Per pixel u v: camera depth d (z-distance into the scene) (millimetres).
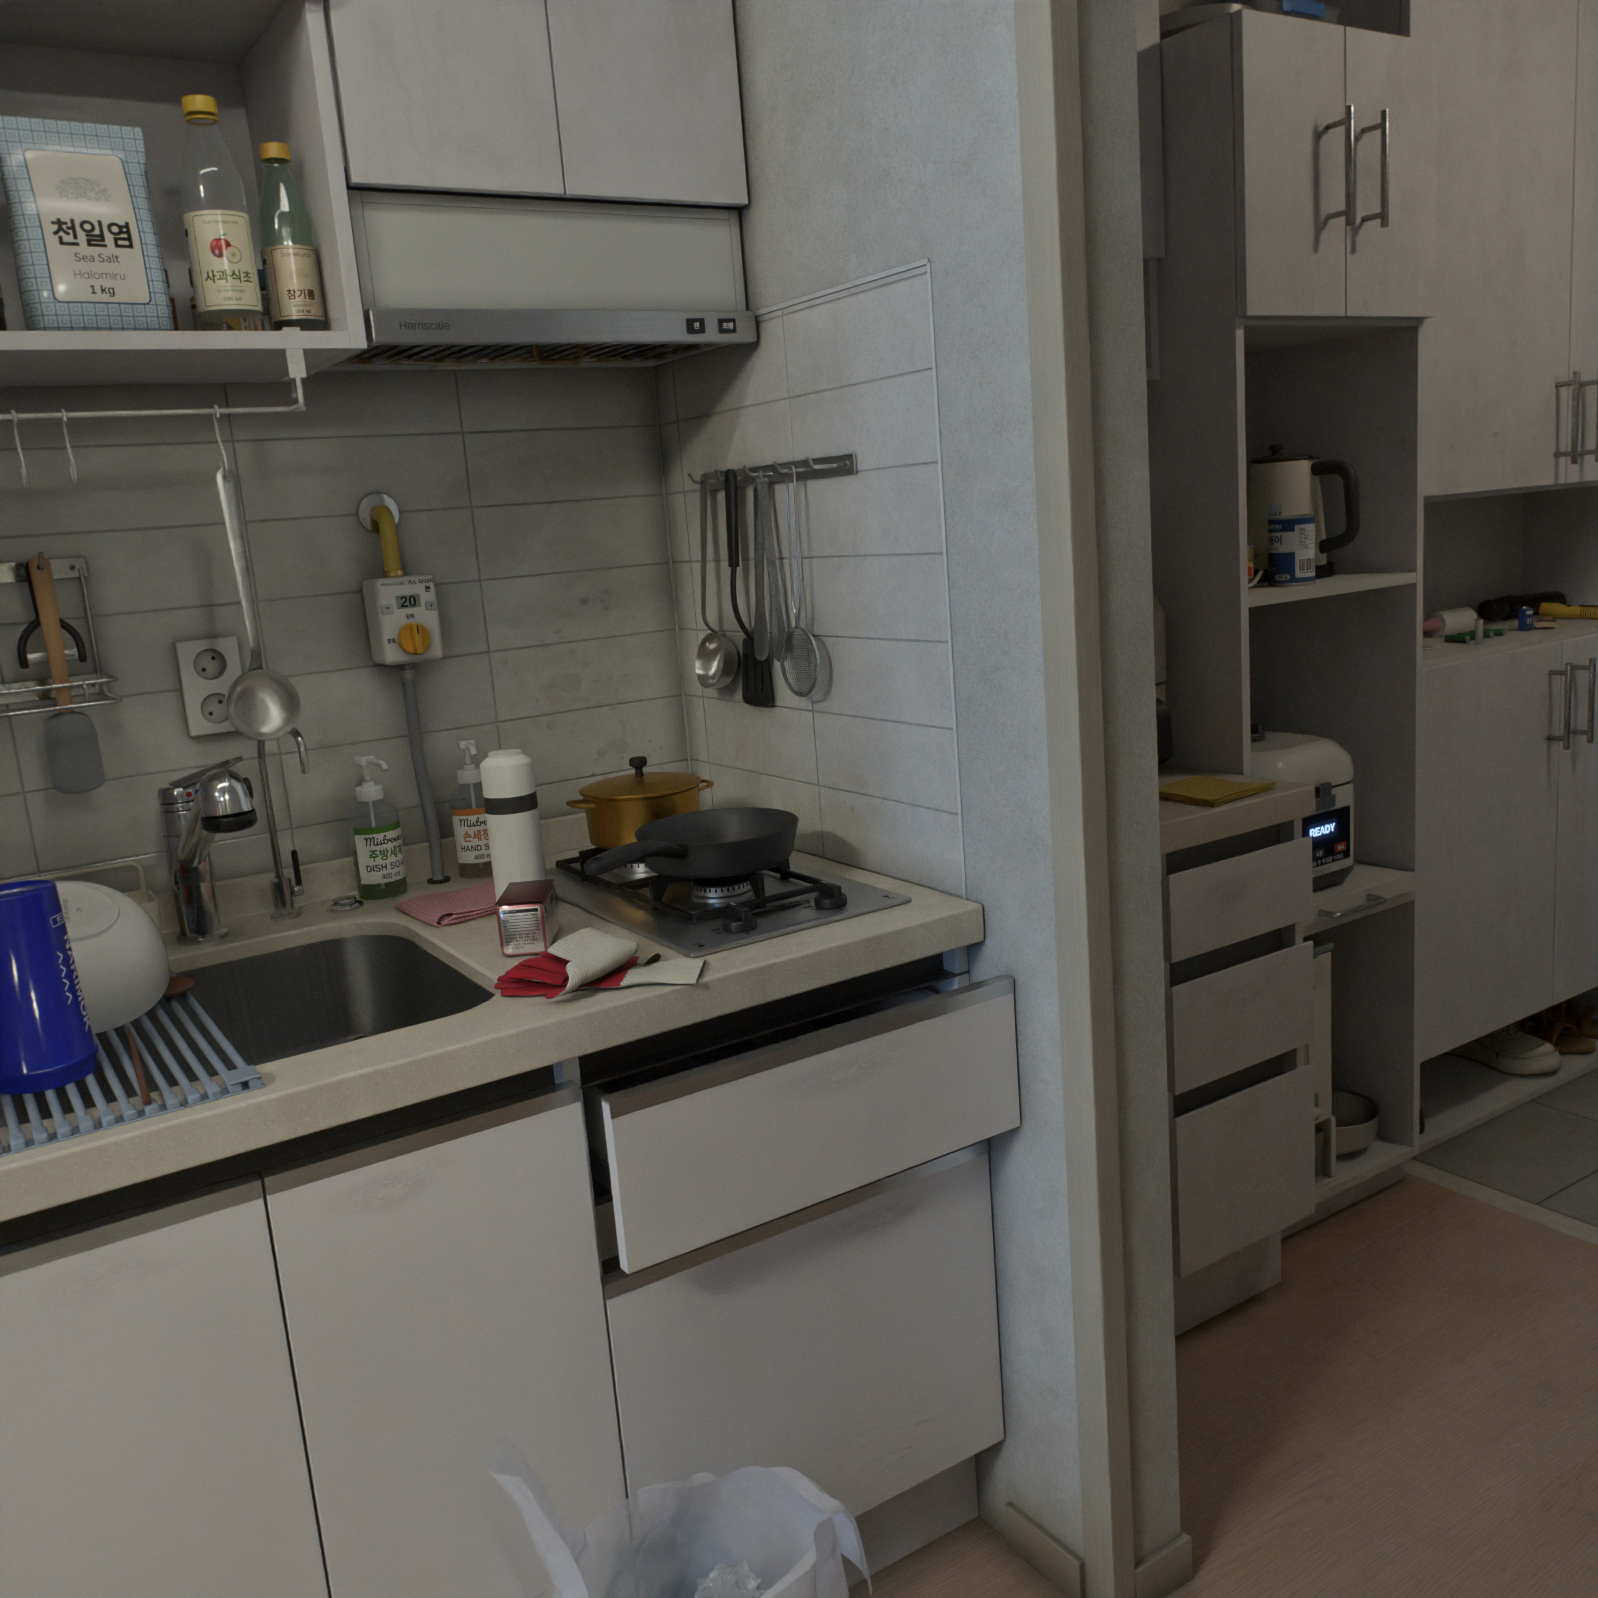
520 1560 1450
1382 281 2273
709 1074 1427
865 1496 1692
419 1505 1382
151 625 1780
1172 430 2270
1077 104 1375
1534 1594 1688
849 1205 1624
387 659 1866
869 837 1836
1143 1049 1601
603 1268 1498
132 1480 1233
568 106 1667
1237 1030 2137
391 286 1608
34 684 1715
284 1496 1308
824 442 1770
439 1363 1375
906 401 1622
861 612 1766
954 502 1581
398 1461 1364
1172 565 2318
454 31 1587
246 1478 1287
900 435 1641
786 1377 1606
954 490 1578
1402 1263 2412
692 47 1742
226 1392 1267
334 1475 1331
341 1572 1347
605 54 1684
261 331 1517
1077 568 1448
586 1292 1453
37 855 1743
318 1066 1303
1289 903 2166
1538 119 2558
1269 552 2374
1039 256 1408
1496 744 2726
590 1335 1462
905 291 1590
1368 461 2486
